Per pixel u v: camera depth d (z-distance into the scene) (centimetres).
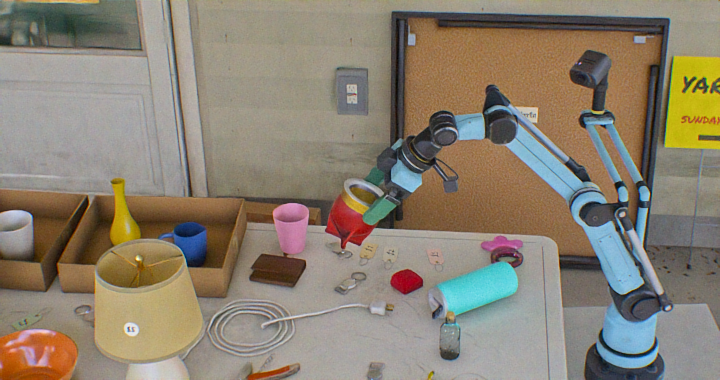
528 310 227.6
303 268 241.1
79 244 244.3
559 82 346.4
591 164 355.3
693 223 360.7
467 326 223.4
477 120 193.5
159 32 353.9
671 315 247.7
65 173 386.9
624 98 346.1
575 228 364.0
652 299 214.1
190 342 191.4
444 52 346.8
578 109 349.0
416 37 346.0
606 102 347.2
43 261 233.1
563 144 353.8
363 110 360.8
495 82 348.6
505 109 195.6
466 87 350.2
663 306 213.6
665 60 338.0
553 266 240.8
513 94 349.4
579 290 357.5
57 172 387.0
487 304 229.5
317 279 238.1
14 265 233.0
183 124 374.5
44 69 365.3
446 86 350.8
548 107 349.8
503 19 338.6
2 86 371.5
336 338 220.7
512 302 230.0
